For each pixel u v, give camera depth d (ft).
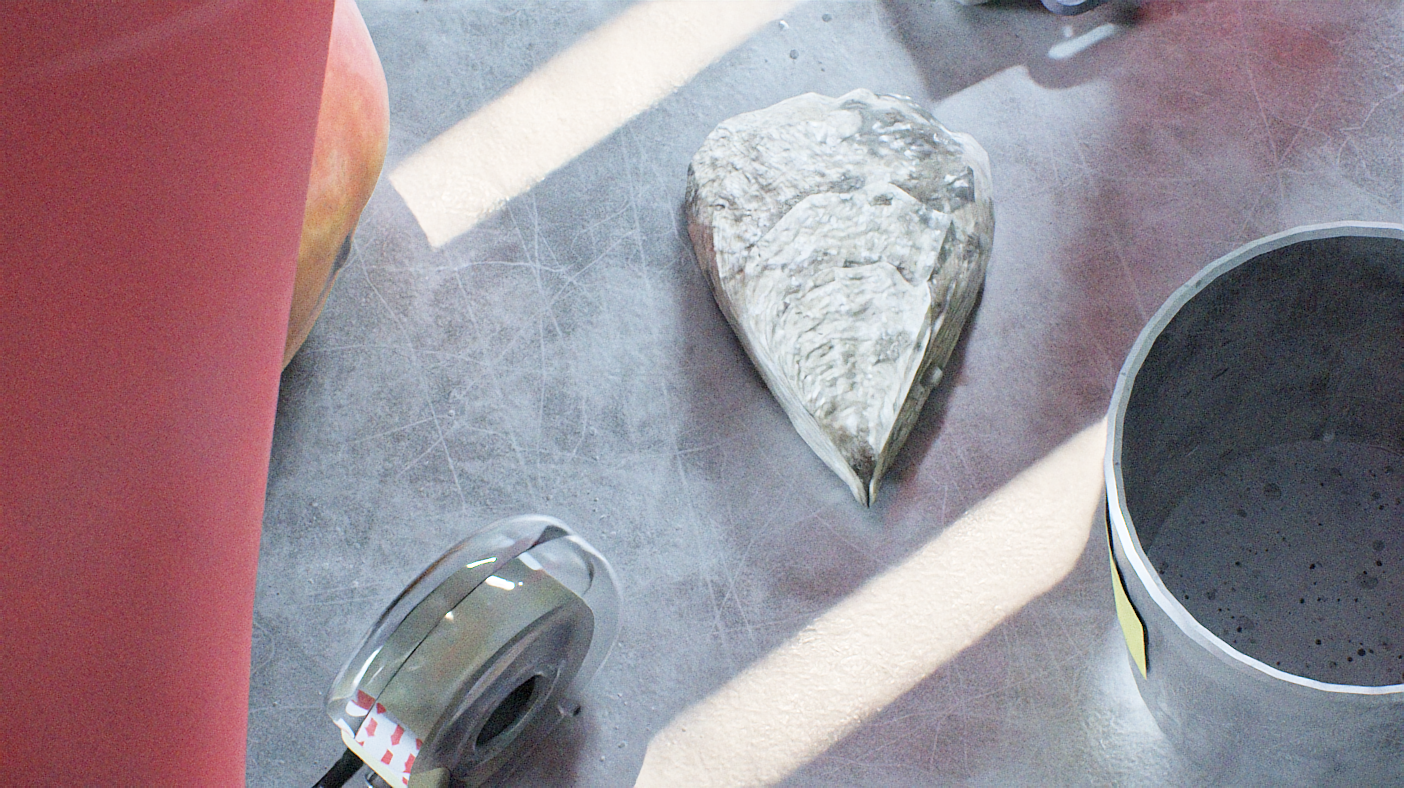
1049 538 2.413
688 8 2.586
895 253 2.386
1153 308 2.462
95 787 0.878
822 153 2.432
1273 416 2.343
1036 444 2.437
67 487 0.819
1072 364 2.455
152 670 0.878
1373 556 2.364
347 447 2.498
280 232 0.866
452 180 2.560
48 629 0.838
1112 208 2.491
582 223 2.536
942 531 2.424
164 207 0.804
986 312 2.476
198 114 0.802
